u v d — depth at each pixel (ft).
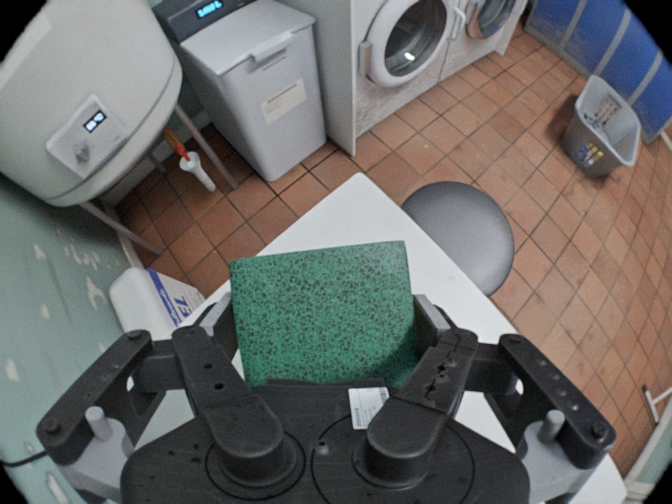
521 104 4.217
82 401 0.177
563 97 4.280
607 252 3.496
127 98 1.580
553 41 4.470
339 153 4.054
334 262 0.386
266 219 3.856
